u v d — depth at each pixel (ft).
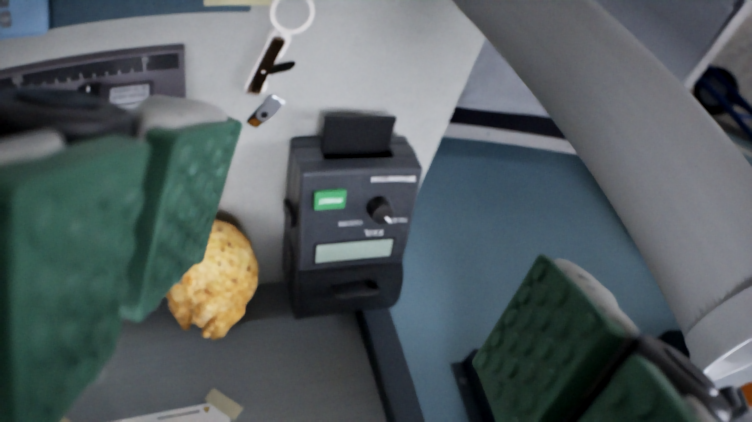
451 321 2.312
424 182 2.673
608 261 2.792
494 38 0.610
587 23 0.462
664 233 0.430
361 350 2.005
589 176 3.153
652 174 0.424
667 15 1.584
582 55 0.466
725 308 0.376
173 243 0.166
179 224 0.167
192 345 1.864
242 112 1.206
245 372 1.867
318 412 1.866
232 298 1.512
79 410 1.677
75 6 0.759
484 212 2.682
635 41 0.444
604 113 0.459
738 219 0.358
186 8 0.860
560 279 0.196
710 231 0.380
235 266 1.453
